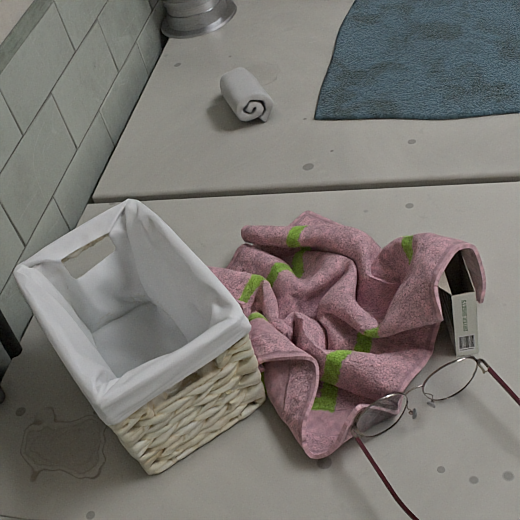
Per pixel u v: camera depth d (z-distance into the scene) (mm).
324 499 696
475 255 742
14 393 909
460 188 920
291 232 878
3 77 998
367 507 678
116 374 854
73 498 781
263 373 782
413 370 723
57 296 852
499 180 923
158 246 824
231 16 1405
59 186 1119
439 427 710
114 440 816
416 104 1052
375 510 673
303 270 890
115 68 1289
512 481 652
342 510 683
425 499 666
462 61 1092
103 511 759
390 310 739
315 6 1343
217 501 728
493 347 751
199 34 1394
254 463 745
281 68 1232
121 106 1306
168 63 1357
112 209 859
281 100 1168
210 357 698
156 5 1453
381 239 902
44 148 1084
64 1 1142
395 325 733
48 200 1090
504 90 1016
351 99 1108
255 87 1116
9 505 798
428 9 1218
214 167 1101
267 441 758
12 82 1016
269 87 1204
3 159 994
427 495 668
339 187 1001
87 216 1111
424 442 704
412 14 1222
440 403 727
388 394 716
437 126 1014
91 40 1216
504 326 764
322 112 1106
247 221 997
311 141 1074
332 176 1008
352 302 777
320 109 1112
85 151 1190
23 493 804
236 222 1002
